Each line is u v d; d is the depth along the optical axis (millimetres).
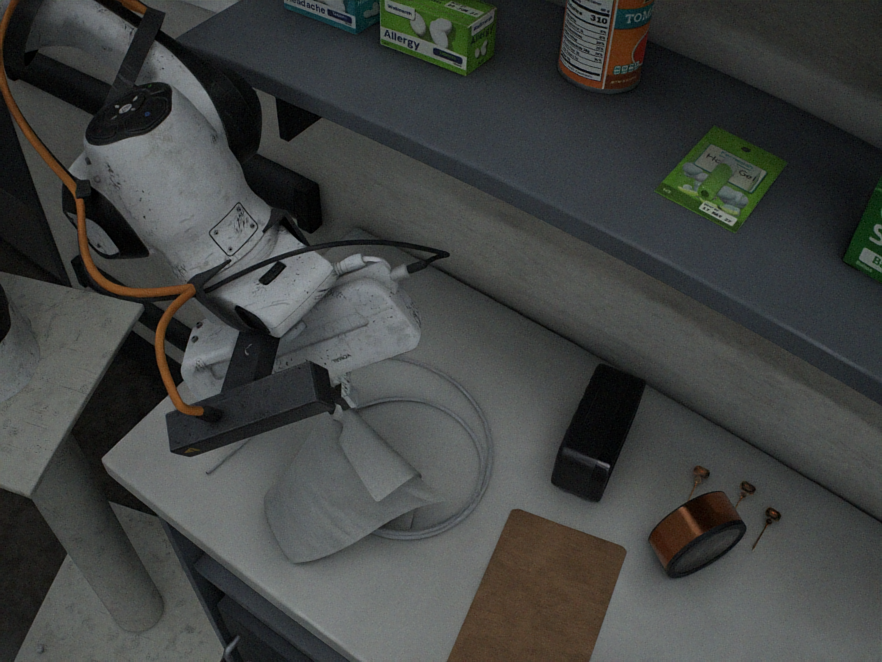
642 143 693
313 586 966
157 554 1976
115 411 2215
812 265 620
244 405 611
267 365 645
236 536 998
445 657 923
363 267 675
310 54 758
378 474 787
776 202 659
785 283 607
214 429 616
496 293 1211
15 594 1913
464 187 1104
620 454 1072
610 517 1023
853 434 970
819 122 728
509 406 1109
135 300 611
